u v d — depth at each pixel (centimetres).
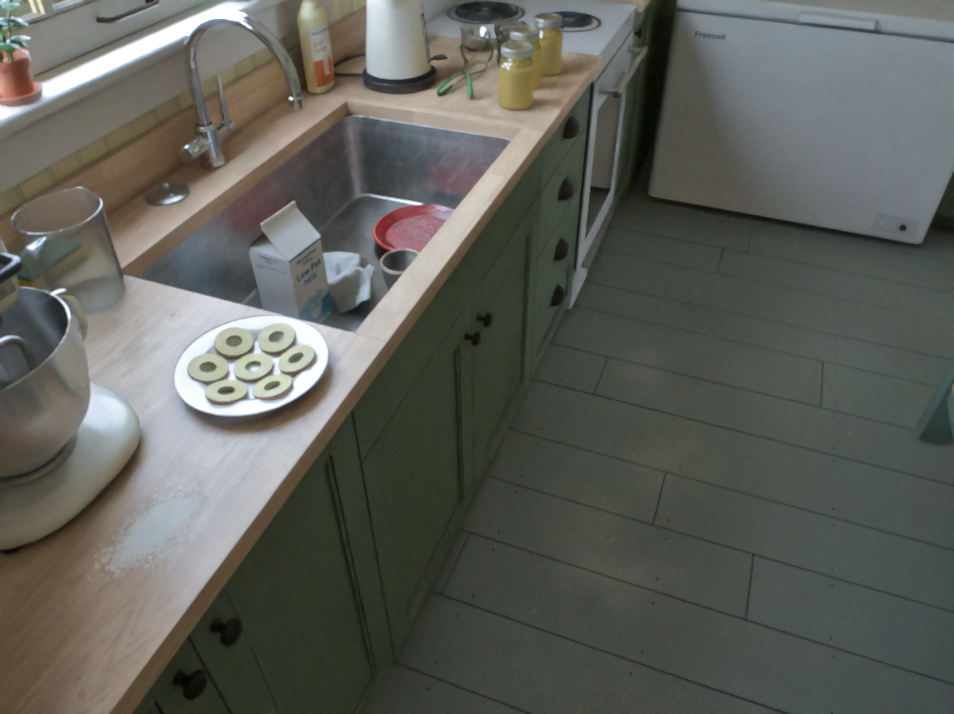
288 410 91.1
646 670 158.4
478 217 127.0
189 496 80.8
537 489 196.5
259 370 95.1
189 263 129.9
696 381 228.9
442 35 205.6
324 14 163.3
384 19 161.6
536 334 205.6
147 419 89.9
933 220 298.5
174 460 84.8
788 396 223.6
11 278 67.5
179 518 78.4
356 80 177.3
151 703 72.4
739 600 171.0
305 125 157.0
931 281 270.4
